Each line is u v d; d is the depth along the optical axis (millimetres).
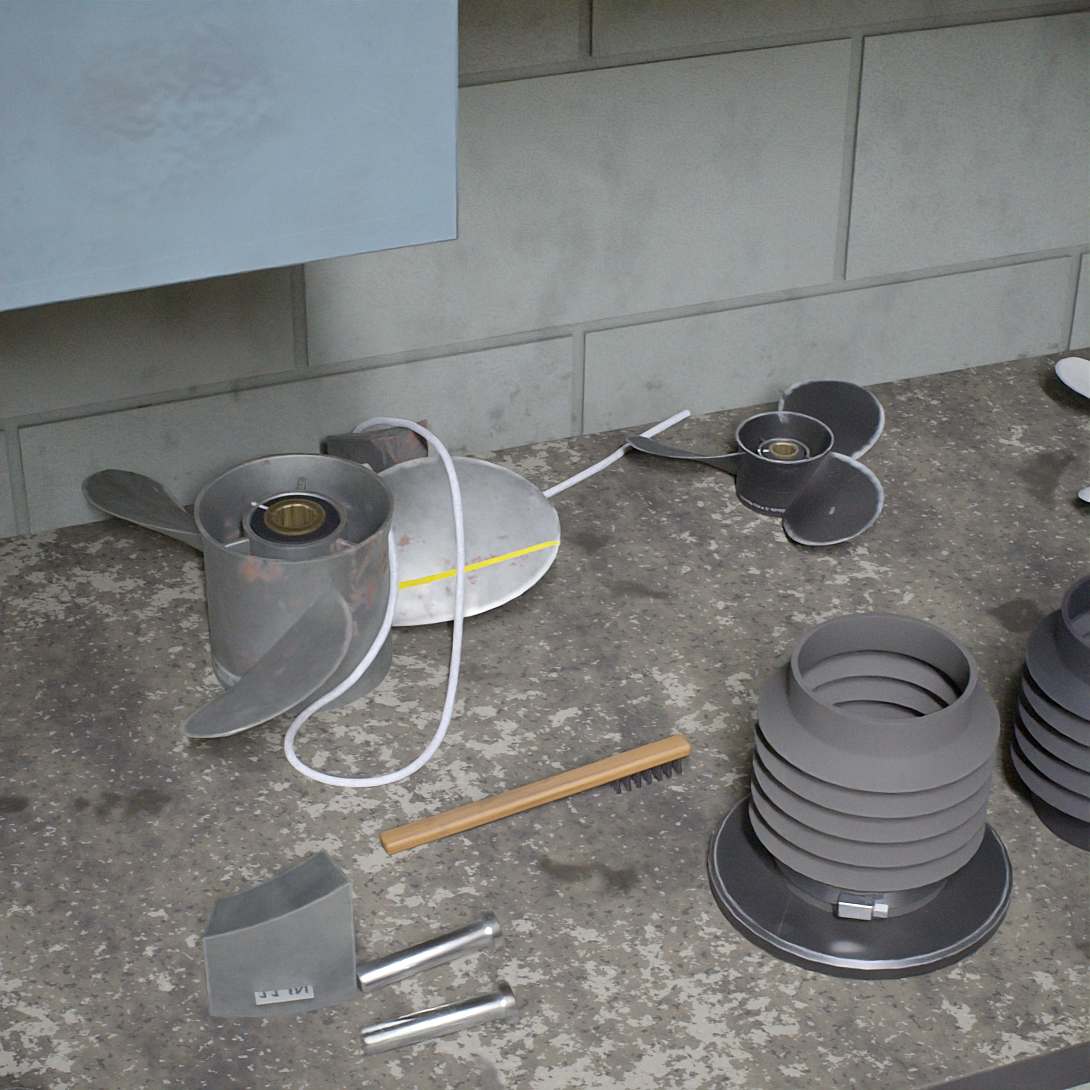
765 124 1740
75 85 819
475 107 1656
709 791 1456
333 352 1723
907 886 1315
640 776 1452
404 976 1315
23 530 1719
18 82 812
